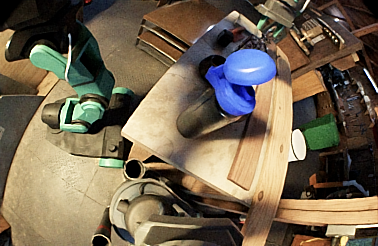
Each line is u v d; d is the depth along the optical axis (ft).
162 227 0.457
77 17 2.505
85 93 1.493
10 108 1.348
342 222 0.904
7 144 1.600
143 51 4.232
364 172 5.822
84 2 2.135
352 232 0.722
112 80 1.765
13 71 1.111
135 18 4.218
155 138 1.193
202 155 1.358
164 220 0.498
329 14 5.441
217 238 0.403
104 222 1.917
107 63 3.650
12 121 1.586
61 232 2.529
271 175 1.673
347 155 6.998
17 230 1.656
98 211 3.152
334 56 3.298
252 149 1.569
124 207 1.821
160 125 1.225
